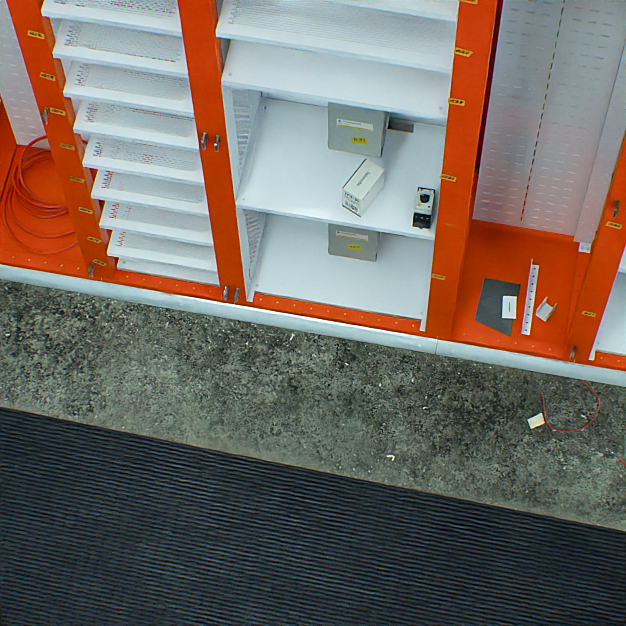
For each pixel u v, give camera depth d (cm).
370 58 389.5
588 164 490.9
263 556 502.7
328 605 496.8
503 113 475.1
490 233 534.1
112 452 515.5
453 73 388.0
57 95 430.9
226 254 495.7
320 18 416.7
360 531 505.3
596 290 471.7
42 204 537.0
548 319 522.7
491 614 496.2
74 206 486.1
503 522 505.8
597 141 478.8
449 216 449.5
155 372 526.4
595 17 426.4
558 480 511.6
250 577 500.3
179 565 501.9
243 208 468.3
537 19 432.0
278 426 519.3
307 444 517.0
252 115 469.5
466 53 379.7
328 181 469.2
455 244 463.1
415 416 520.0
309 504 508.6
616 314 520.3
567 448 515.5
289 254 529.3
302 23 392.2
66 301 535.9
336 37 414.6
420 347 528.1
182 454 515.1
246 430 518.9
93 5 439.4
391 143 473.5
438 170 470.1
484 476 512.4
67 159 461.1
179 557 502.8
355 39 390.4
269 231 532.4
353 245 502.4
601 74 448.6
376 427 518.8
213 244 491.9
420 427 518.6
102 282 535.4
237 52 413.3
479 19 367.1
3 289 537.8
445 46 389.4
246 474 512.4
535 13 429.9
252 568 501.3
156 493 511.5
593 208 509.9
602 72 447.7
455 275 479.9
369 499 509.0
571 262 529.9
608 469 512.7
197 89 415.6
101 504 509.4
